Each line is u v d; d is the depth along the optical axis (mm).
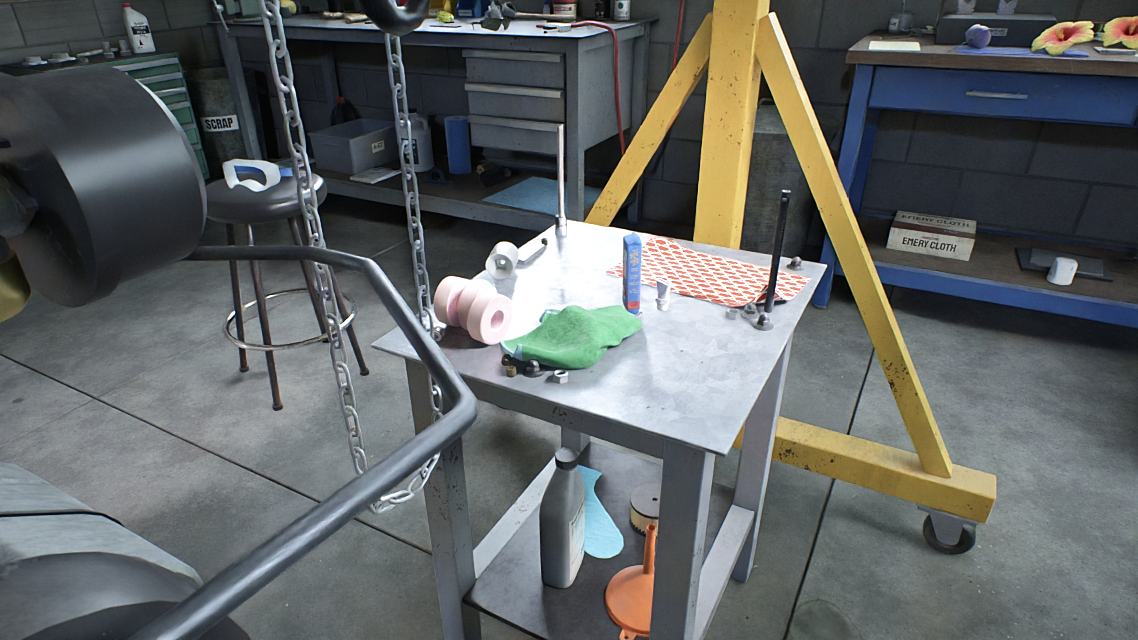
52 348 2392
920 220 2492
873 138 2643
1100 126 2361
